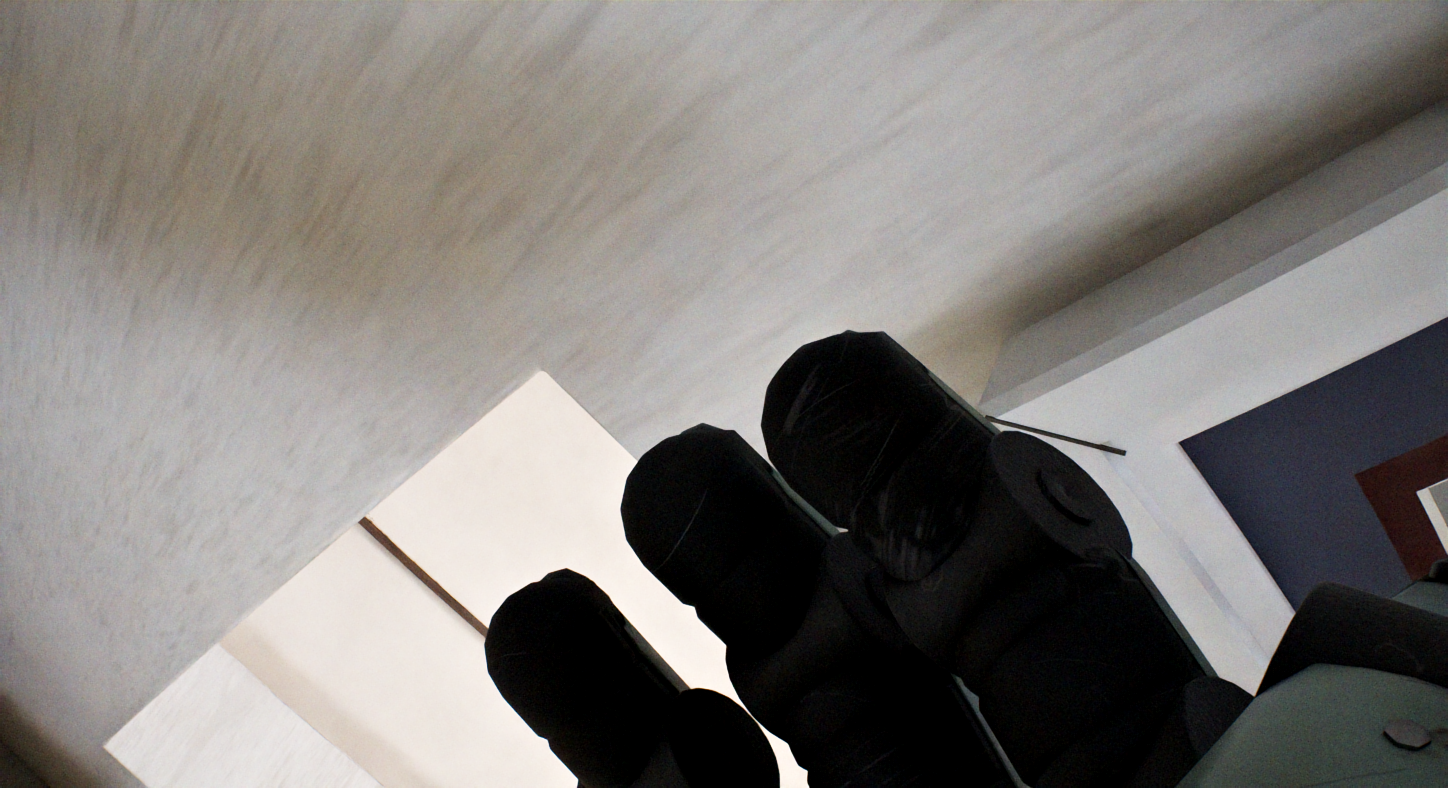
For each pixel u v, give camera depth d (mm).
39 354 331
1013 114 147
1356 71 120
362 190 209
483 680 1145
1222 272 131
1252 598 160
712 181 175
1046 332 161
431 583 1131
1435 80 115
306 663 1025
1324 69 122
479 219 201
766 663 95
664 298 196
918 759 85
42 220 273
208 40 199
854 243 172
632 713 96
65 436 365
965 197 159
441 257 212
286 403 273
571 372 219
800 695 94
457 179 197
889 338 88
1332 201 121
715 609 95
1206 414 144
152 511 366
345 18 182
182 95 213
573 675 95
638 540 96
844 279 177
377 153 201
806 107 159
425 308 224
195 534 360
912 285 173
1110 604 73
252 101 205
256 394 277
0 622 676
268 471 302
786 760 1324
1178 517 156
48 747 1000
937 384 85
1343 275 119
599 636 98
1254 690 168
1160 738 66
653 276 193
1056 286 162
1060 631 72
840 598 91
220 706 862
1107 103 139
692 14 156
